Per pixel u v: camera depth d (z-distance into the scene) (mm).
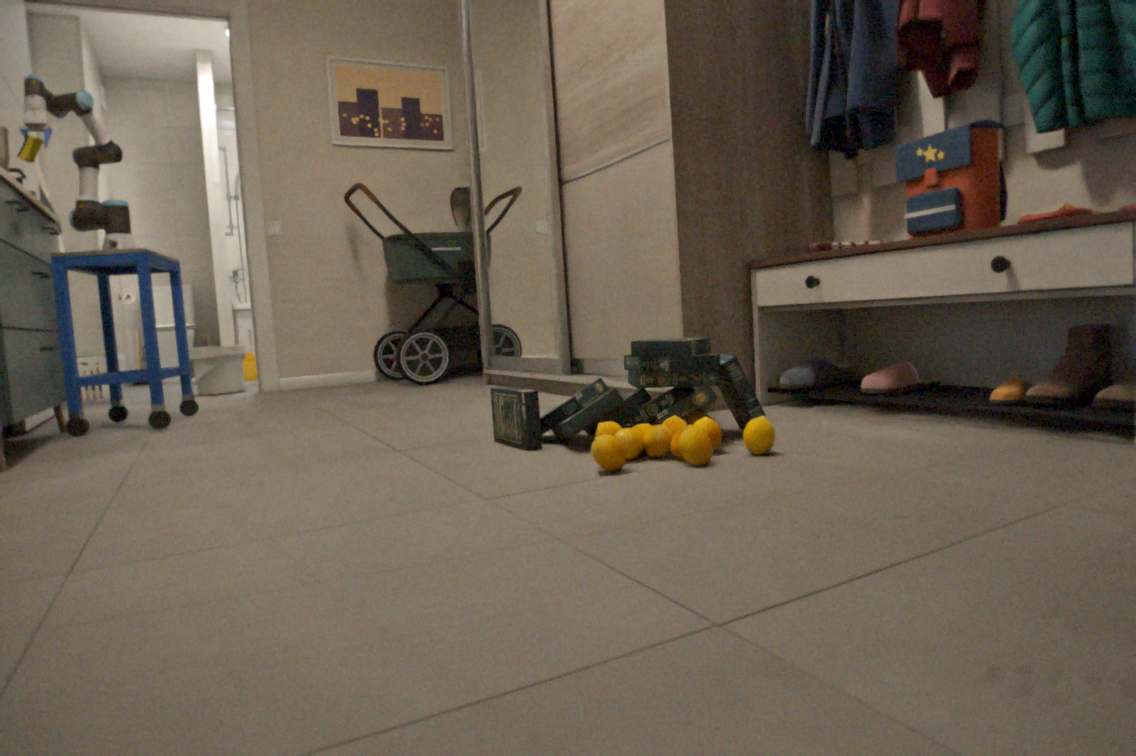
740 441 1549
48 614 771
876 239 2088
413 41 4164
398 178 4162
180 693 581
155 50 5087
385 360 4077
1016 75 1672
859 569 764
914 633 607
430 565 873
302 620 724
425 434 1955
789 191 2130
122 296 5635
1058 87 1496
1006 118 1693
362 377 4105
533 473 1365
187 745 503
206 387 3984
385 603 758
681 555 852
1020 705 485
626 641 634
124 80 5564
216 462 1715
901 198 1998
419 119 4192
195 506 1261
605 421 1581
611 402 1569
